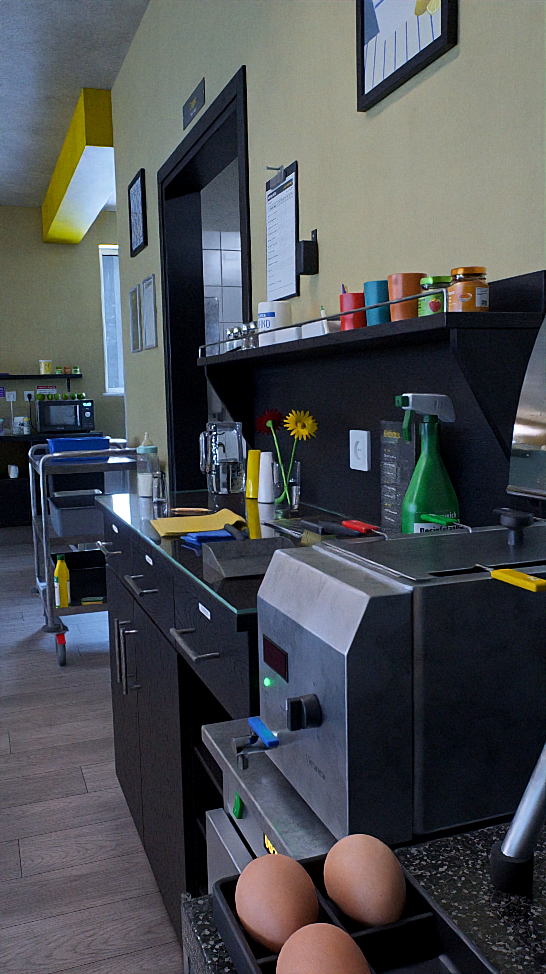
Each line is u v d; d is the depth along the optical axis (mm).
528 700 716
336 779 681
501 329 1134
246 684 1077
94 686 3363
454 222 1396
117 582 2091
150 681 1737
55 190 5921
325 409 1887
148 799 1854
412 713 681
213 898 447
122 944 1775
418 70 1460
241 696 1103
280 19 2075
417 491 1193
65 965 1714
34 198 6730
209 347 3710
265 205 2262
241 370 2352
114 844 2173
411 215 1528
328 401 1868
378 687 661
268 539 1382
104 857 2112
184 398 3486
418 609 669
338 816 682
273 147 2177
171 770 1584
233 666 1130
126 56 3943
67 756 2712
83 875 2035
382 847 448
